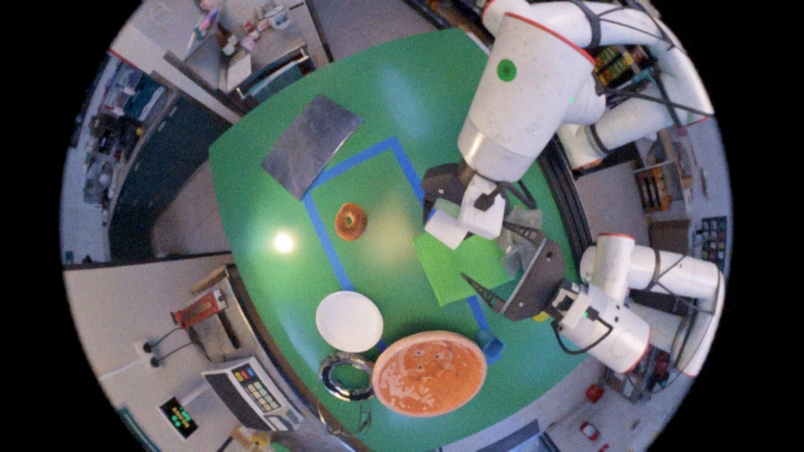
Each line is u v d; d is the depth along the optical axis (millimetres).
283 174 585
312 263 591
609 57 404
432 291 587
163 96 609
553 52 70
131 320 257
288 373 622
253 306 664
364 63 616
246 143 607
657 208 1142
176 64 281
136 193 840
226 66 638
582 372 1396
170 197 1344
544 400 1391
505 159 152
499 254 576
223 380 438
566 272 586
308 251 592
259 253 592
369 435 563
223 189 601
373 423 567
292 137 589
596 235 1459
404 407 458
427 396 501
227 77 639
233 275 1154
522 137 130
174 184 1266
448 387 508
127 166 594
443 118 606
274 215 597
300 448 531
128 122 422
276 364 572
